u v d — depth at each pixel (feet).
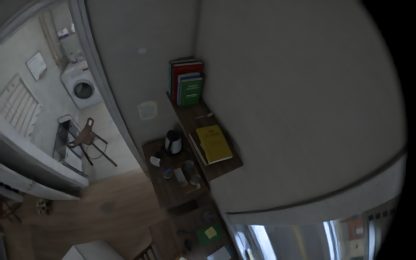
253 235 2.249
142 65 2.104
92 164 6.183
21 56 2.187
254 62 1.111
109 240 4.377
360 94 0.248
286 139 1.034
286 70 0.807
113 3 1.040
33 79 3.313
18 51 1.907
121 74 2.086
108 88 2.151
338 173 0.508
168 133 3.510
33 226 3.652
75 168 4.917
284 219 1.083
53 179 3.855
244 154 1.776
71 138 5.342
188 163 3.793
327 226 0.682
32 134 3.281
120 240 4.454
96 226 4.637
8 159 1.886
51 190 3.384
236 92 1.570
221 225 3.050
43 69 3.987
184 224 3.071
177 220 3.125
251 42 1.021
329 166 0.598
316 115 0.667
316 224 0.820
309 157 0.800
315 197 0.732
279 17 0.590
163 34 1.738
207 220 3.126
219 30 1.357
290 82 0.816
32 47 2.750
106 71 1.910
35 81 3.478
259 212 1.573
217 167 1.811
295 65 0.702
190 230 2.985
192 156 3.975
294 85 0.789
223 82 1.754
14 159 2.057
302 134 0.842
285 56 0.753
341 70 0.339
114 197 5.498
